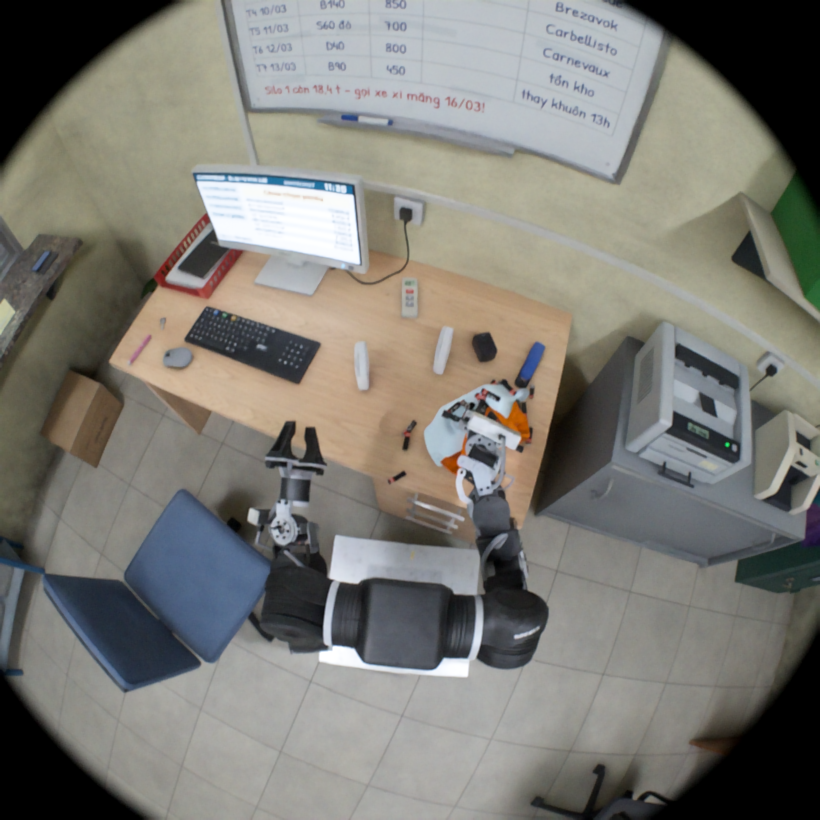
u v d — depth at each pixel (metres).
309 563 0.729
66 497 1.778
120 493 1.802
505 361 1.214
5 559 1.285
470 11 0.542
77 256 1.625
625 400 1.157
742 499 1.023
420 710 1.459
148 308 1.310
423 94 0.792
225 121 1.006
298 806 1.234
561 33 0.518
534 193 0.953
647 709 1.381
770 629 1.445
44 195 1.217
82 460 1.864
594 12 0.434
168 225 1.605
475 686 1.498
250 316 1.279
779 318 0.831
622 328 1.239
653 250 0.926
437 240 1.246
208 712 1.412
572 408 1.755
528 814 1.199
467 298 1.301
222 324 1.249
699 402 0.966
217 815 1.160
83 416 1.683
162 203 1.466
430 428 1.049
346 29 0.655
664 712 1.360
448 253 1.280
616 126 0.671
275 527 0.728
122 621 0.960
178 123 1.032
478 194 1.030
